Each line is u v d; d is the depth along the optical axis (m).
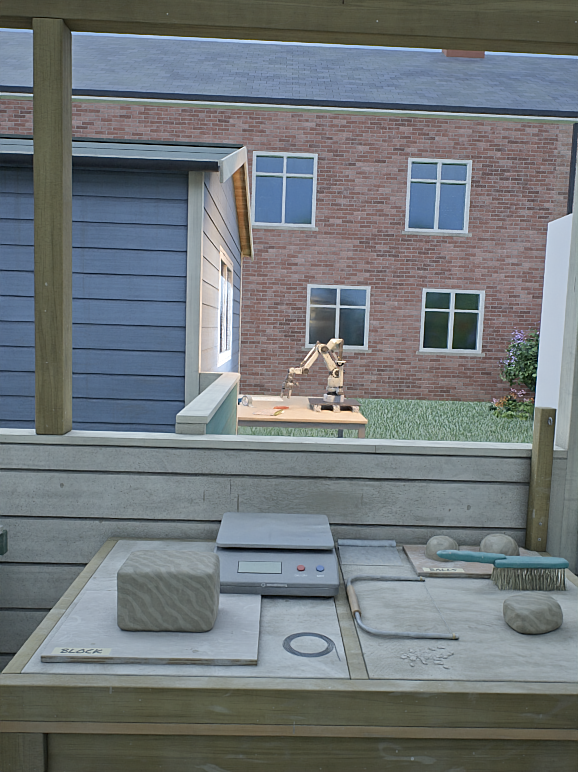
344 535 1.578
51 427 1.531
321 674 0.966
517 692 0.940
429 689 0.939
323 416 3.953
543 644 1.084
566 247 2.580
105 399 3.030
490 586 1.325
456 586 1.319
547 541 1.593
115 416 3.035
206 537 1.569
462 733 0.943
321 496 1.565
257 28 1.456
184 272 2.976
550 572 1.322
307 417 3.886
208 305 3.495
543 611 1.117
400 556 1.482
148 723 0.928
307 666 0.988
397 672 0.979
